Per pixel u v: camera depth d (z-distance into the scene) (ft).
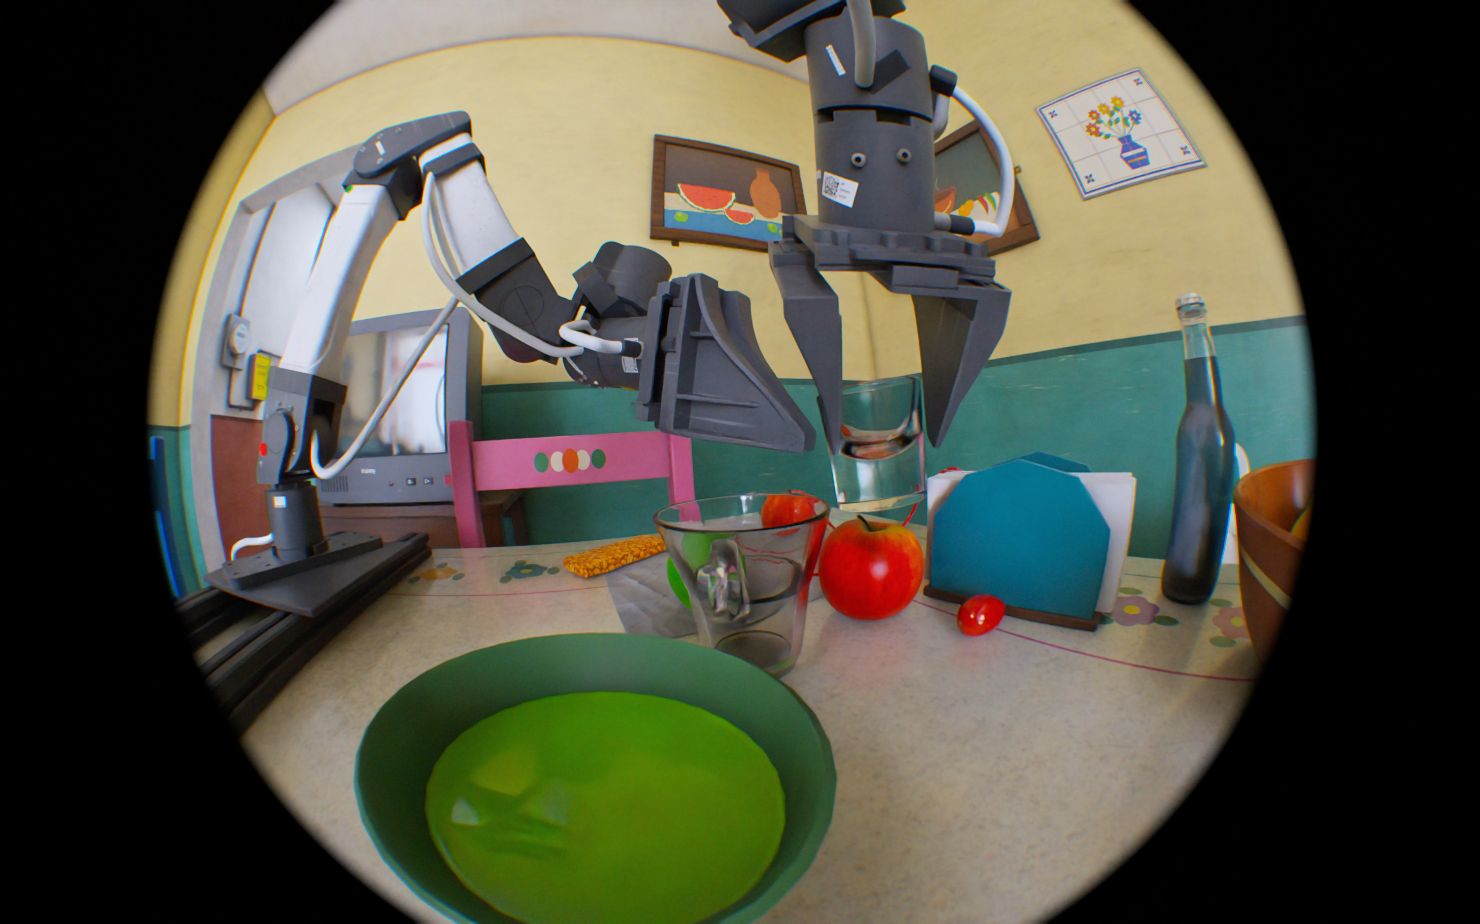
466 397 1.665
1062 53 0.949
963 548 0.696
